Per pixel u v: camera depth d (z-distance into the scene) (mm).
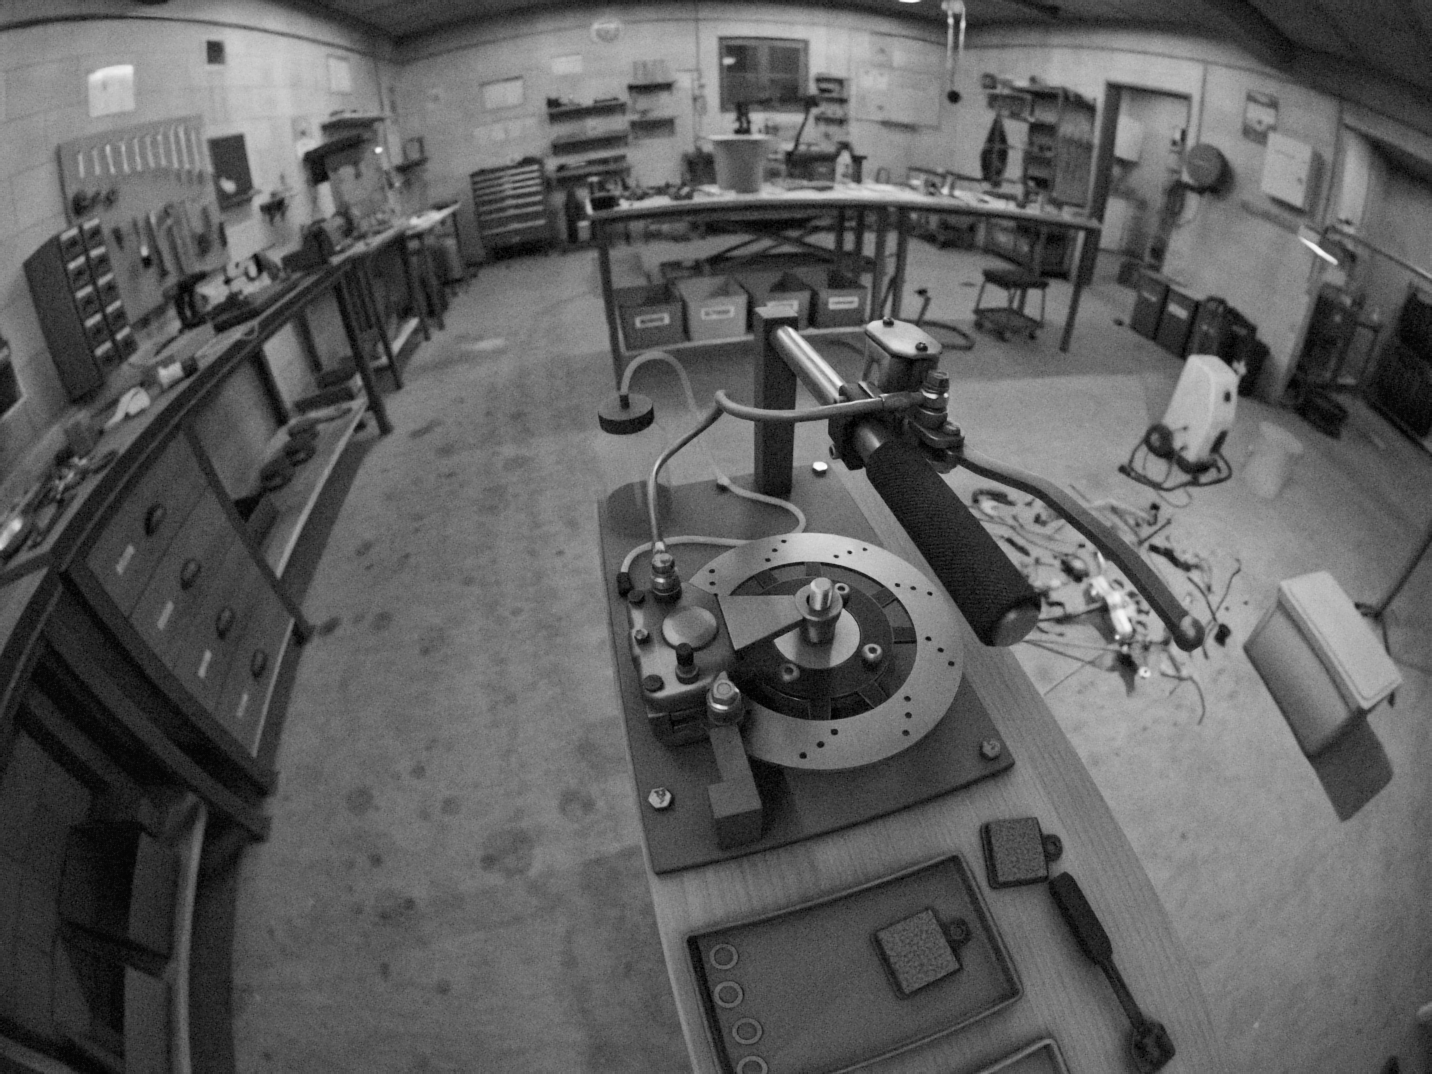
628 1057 748
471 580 1688
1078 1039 195
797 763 303
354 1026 698
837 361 2828
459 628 1540
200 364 1035
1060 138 3536
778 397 476
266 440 2098
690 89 4572
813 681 345
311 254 1655
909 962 240
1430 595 1390
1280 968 634
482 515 1933
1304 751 1042
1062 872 276
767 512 528
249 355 1267
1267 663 1242
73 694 739
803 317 2630
